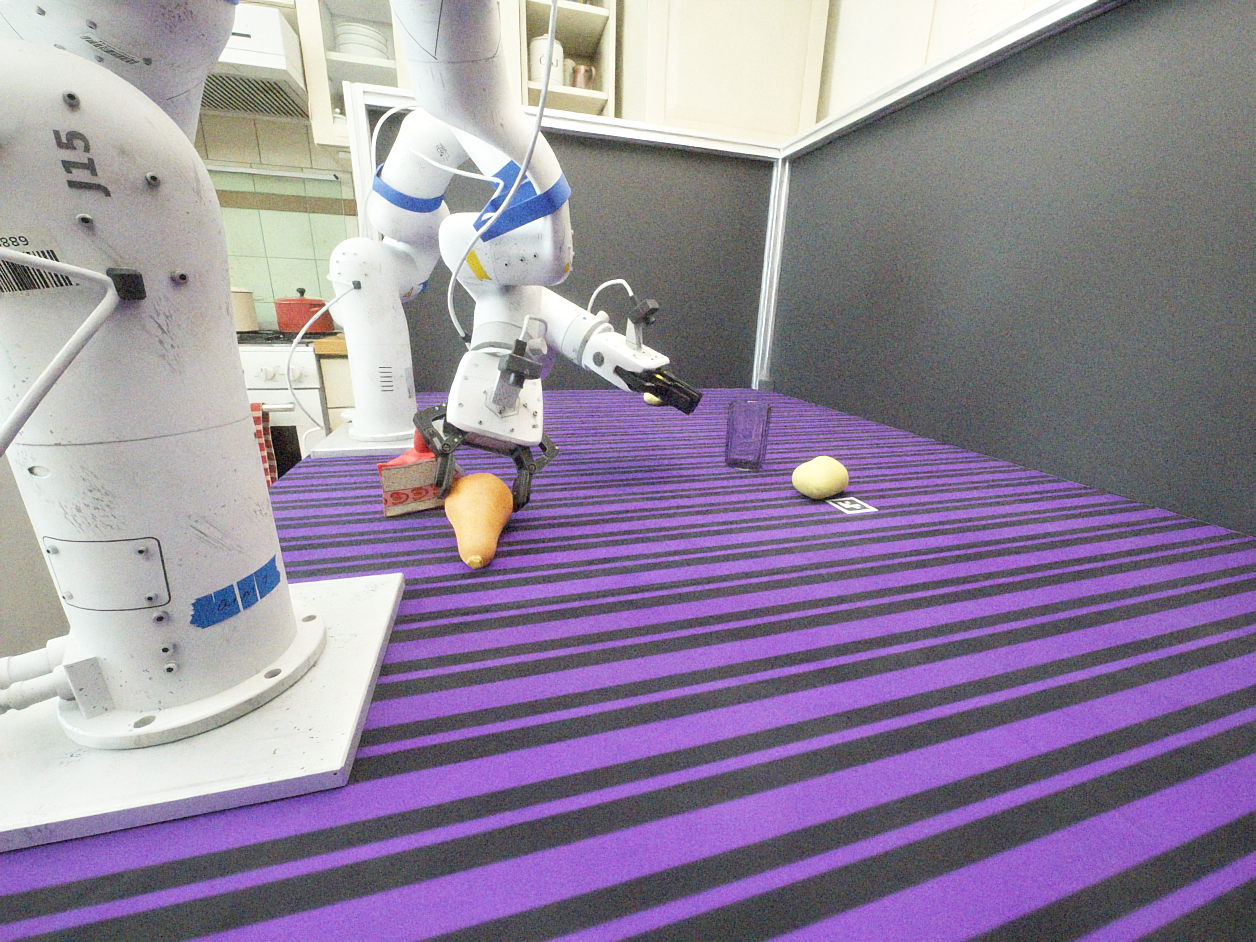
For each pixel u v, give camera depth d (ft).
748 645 1.184
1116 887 0.686
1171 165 2.067
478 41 1.289
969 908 0.659
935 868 0.708
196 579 0.815
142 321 0.698
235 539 0.859
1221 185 1.926
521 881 0.676
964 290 3.036
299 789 0.774
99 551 0.739
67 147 0.594
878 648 1.187
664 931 0.626
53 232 0.612
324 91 4.517
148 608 0.785
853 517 1.971
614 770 0.848
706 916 0.643
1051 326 2.570
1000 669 1.126
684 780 0.834
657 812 0.778
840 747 0.908
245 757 0.790
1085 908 0.660
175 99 0.917
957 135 3.012
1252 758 0.901
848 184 3.947
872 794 0.818
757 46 4.712
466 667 1.080
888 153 3.537
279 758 0.791
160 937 0.596
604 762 0.863
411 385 2.747
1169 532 1.922
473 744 0.889
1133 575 1.575
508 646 1.152
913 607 1.362
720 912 0.648
